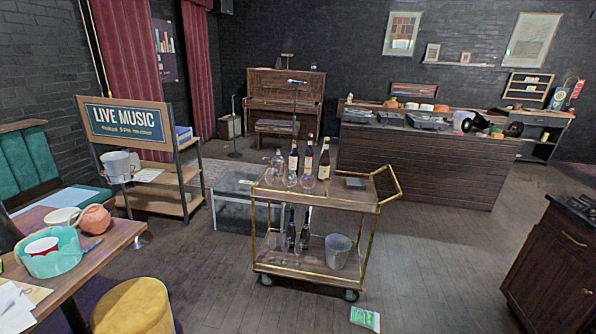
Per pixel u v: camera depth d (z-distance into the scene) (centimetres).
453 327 167.0
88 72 250.2
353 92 496.3
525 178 396.6
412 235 253.5
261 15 471.5
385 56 461.5
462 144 274.6
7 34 185.9
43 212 137.4
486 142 270.6
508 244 247.5
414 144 285.4
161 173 251.1
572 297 132.7
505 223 280.4
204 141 463.1
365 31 451.3
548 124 422.8
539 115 420.0
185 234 238.7
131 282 134.7
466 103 467.7
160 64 348.7
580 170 439.8
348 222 268.5
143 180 235.9
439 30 430.8
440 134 273.0
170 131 211.4
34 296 91.4
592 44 400.9
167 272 197.2
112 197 221.7
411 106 449.6
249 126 525.9
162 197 273.8
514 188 362.2
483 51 431.2
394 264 216.3
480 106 465.7
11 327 81.0
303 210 285.3
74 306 132.9
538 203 325.3
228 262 209.6
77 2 231.8
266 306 174.7
